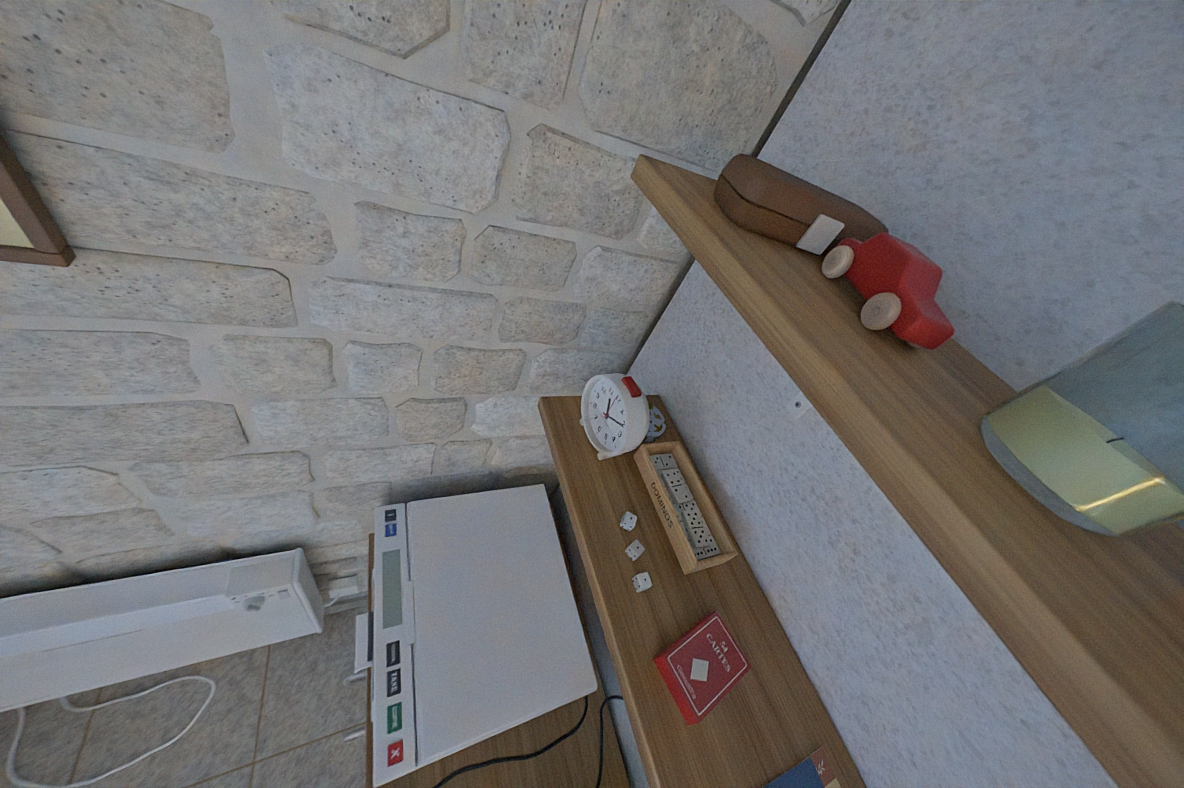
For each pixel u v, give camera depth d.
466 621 0.694
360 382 0.585
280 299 0.454
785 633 0.476
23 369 0.417
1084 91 0.269
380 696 0.601
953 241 0.332
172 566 0.790
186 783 0.942
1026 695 0.297
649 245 0.562
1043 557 0.156
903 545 0.366
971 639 0.325
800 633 0.459
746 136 0.490
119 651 0.776
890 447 0.179
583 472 0.518
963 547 0.156
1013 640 0.144
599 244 0.545
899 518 0.369
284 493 0.737
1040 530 0.170
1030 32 0.291
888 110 0.373
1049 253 0.284
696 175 0.375
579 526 0.466
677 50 0.390
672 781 0.340
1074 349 0.274
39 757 0.893
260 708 1.064
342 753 1.064
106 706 0.972
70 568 0.708
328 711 1.106
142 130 0.317
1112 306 0.260
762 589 0.504
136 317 0.415
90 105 0.296
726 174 0.311
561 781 0.729
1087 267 0.269
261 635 0.959
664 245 0.568
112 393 0.476
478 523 0.815
